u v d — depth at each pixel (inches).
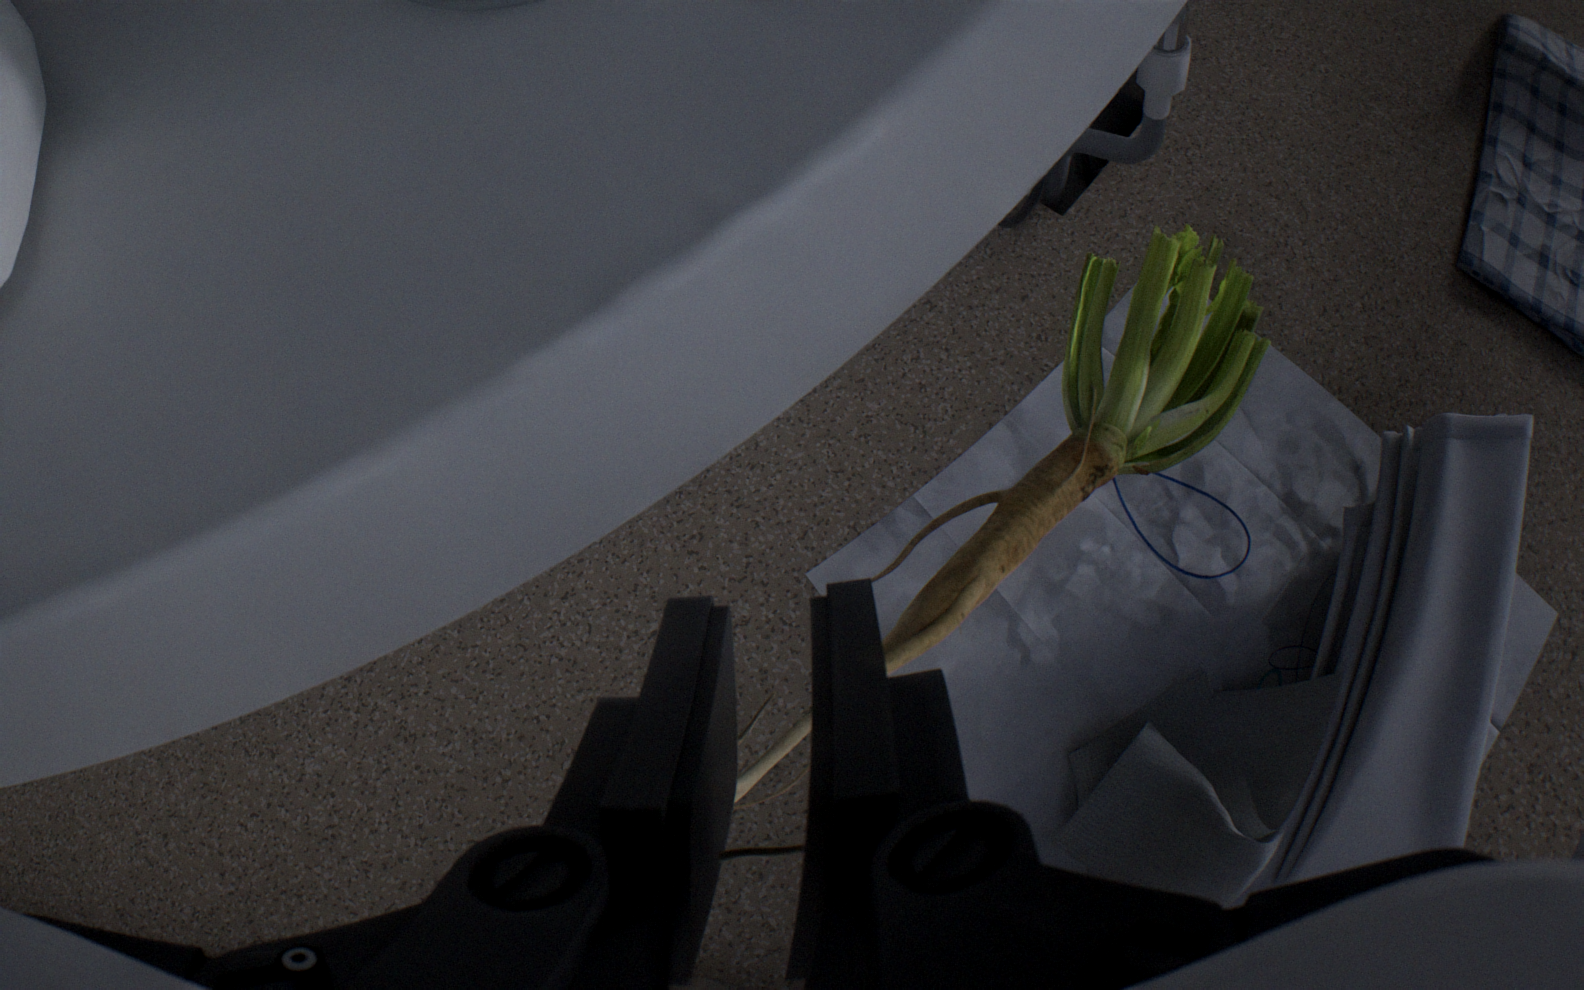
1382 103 10.34
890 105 2.12
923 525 12.22
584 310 2.07
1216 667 5.49
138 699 2.10
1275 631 4.92
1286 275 10.26
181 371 2.55
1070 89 2.47
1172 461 3.42
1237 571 6.69
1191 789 3.48
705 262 2.05
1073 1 2.28
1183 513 8.59
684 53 2.78
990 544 3.66
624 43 3.00
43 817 13.36
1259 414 8.70
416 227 2.68
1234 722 4.05
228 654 2.11
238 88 4.18
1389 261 7.89
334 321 2.46
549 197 2.51
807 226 2.12
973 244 2.55
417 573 2.18
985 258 16.34
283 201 3.15
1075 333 4.77
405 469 1.97
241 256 2.96
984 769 7.32
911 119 2.13
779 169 2.13
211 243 3.12
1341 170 10.51
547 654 13.89
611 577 14.84
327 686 15.06
